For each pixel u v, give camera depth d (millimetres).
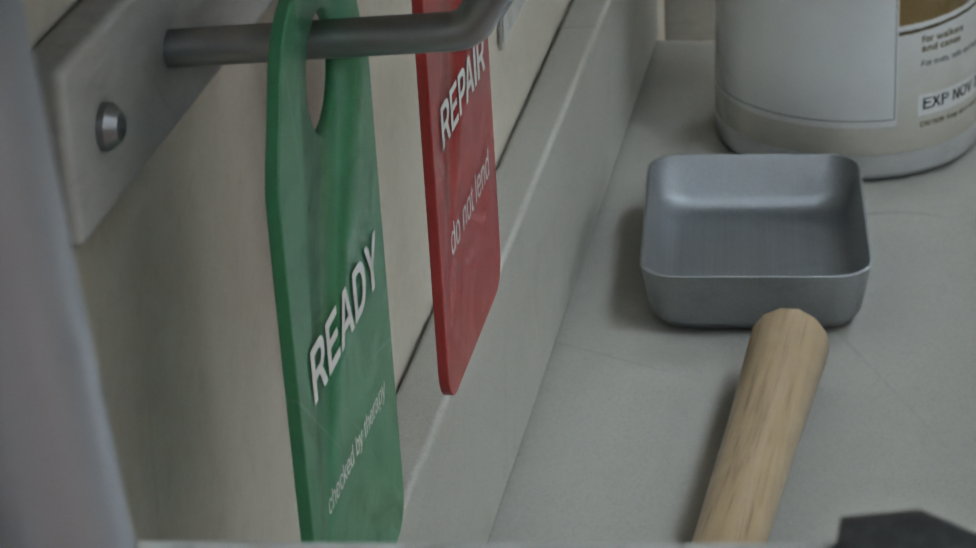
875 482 710
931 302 816
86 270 396
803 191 881
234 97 477
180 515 452
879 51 887
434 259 500
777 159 879
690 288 791
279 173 376
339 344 417
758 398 702
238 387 488
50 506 174
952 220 877
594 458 731
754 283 788
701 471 721
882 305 816
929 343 789
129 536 183
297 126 385
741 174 882
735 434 684
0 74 163
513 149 774
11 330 168
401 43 391
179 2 407
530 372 751
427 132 487
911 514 209
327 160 405
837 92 895
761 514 644
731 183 883
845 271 829
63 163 359
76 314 174
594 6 897
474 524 666
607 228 884
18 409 170
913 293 823
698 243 859
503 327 700
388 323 454
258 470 504
